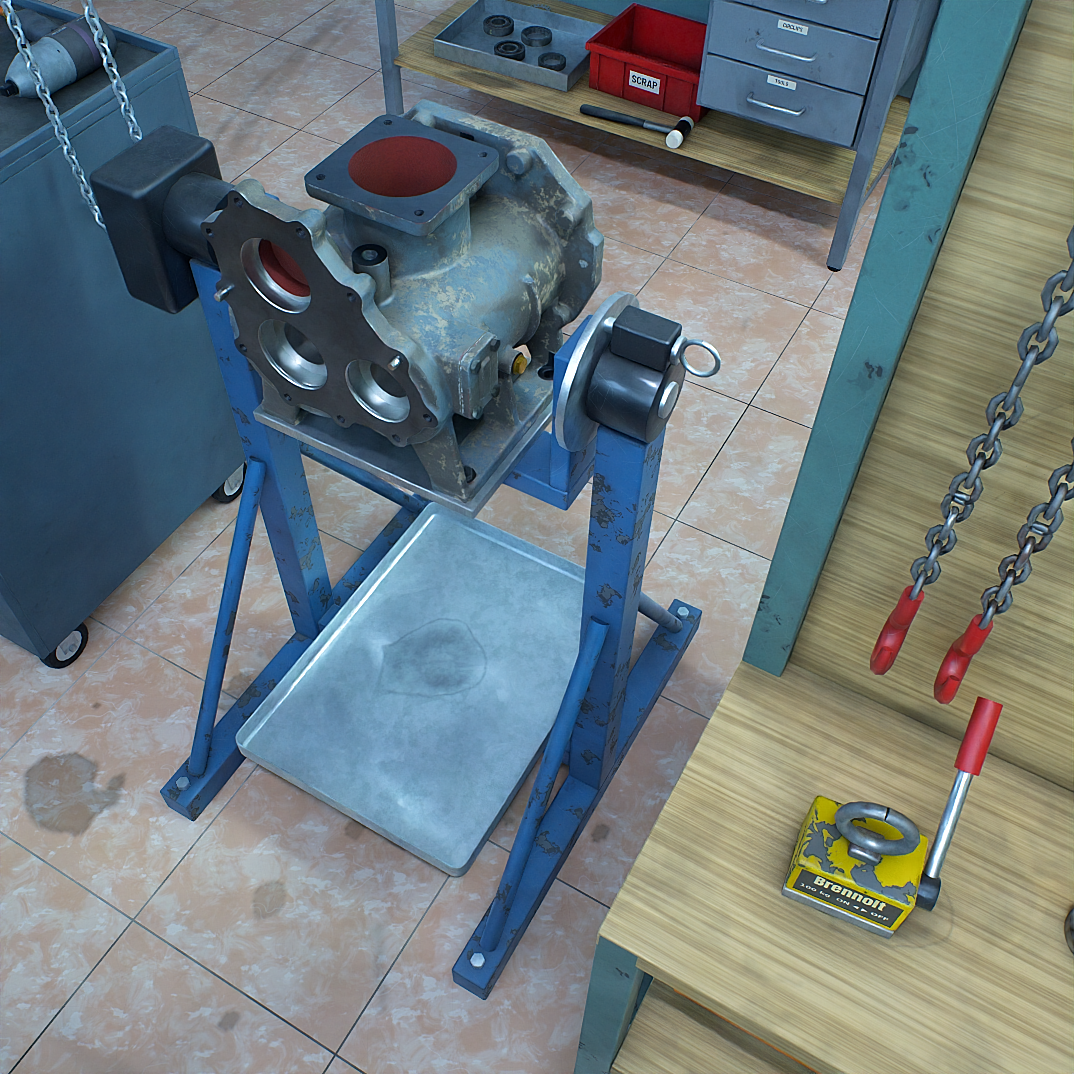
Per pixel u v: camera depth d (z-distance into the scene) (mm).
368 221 1095
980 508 792
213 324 1425
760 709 1006
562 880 1778
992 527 798
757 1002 842
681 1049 1154
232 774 1885
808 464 818
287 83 3356
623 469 1202
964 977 856
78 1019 1635
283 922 1730
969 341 702
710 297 2728
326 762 1761
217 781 1847
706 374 1079
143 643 2058
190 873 1778
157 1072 1590
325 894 1759
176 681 2007
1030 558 800
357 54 3475
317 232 1023
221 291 1146
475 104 3293
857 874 836
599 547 1328
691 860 913
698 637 2082
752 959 863
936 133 598
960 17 551
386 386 1174
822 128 2549
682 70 2786
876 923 862
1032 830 934
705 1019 1174
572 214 1180
